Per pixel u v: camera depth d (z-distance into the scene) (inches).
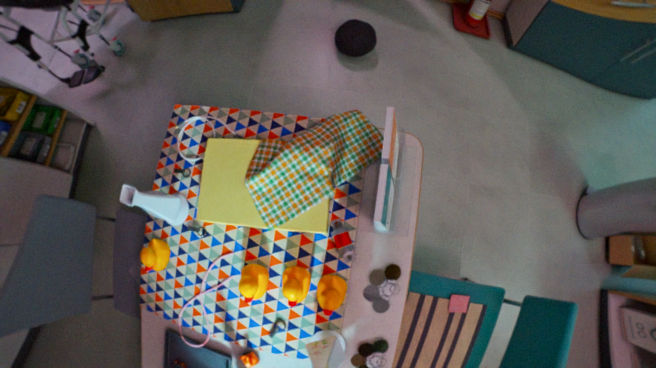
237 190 27.11
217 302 26.62
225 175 27.43
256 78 64.20
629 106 63.65
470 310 35.91
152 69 65.87
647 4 38.09
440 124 61.51
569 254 54.64
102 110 63.83
